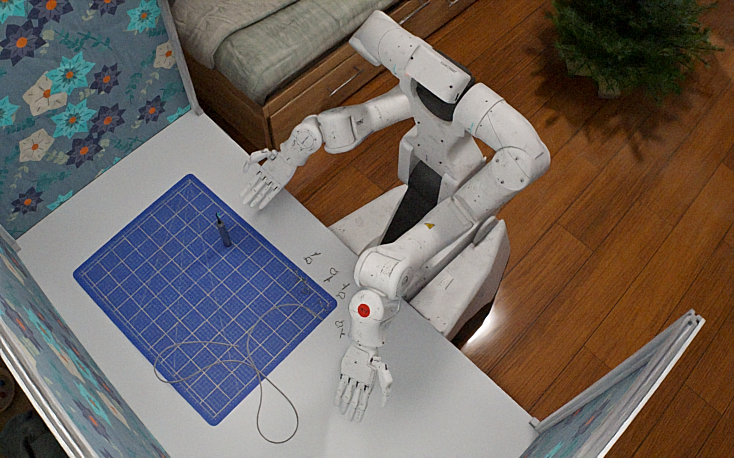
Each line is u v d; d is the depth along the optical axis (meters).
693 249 2.587
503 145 1.311
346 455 1.494
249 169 1.866
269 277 1.705
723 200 2.706
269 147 2.684
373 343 1.304
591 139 2.843
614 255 2.569
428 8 2.873
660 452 2.189
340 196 2.677
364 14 2.448
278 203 1.814
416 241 1.373
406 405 1.553
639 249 2.583
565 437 1.093
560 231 2.617
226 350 1.608
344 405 1.377
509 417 1.541
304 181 2.708
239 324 1.641
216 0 2.317
